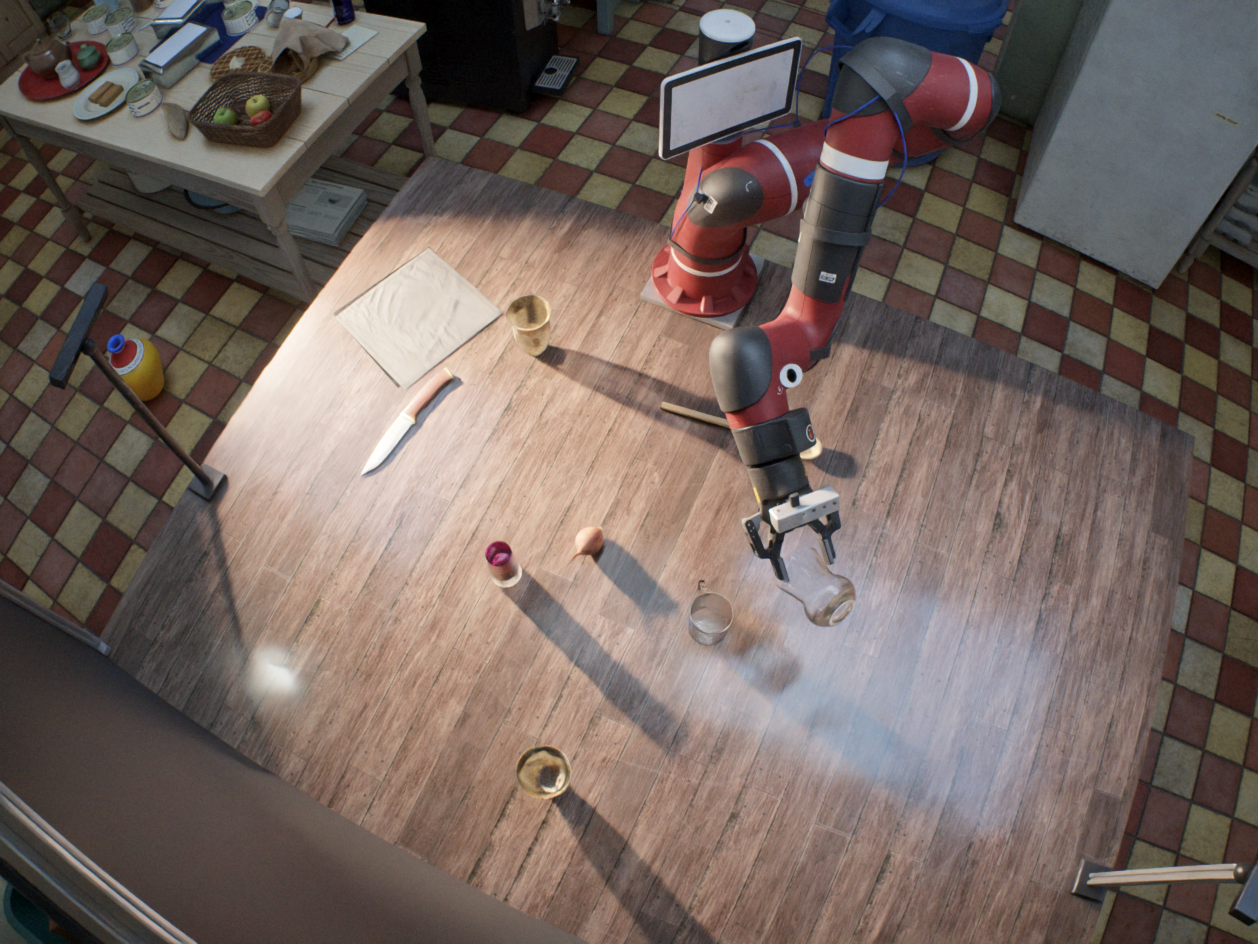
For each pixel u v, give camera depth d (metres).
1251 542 2.242
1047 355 2.558
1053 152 2.432
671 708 1.334
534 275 1.727
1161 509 1.465
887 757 1.286
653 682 1.354
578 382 1.609
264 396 1.612
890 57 0.943
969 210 2.841
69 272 2.829
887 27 2.389
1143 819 1.894
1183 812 1.890
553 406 1.587
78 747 0.554
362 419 1.583
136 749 0.717
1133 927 1.762
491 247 1.765
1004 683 1.332
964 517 1.471
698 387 1.600
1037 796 1.240
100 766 0.547
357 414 1.588
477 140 3.021
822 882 1.200
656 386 1.602
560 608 1.413
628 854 1.230
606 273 1.726
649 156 2.963
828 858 1.217
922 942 1.144
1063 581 1.409
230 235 2.629
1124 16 1.905
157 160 1.985
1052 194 2.571
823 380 1.603
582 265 1.737
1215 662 2.077
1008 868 1.189
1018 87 2.955
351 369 1.634
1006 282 2.693
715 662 1.367
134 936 0.265
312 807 1.139
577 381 1.610
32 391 2.581
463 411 1.586
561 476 1.522
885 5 2.311
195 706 1.332
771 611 1.403
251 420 1.588
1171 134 2.122
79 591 2.242
